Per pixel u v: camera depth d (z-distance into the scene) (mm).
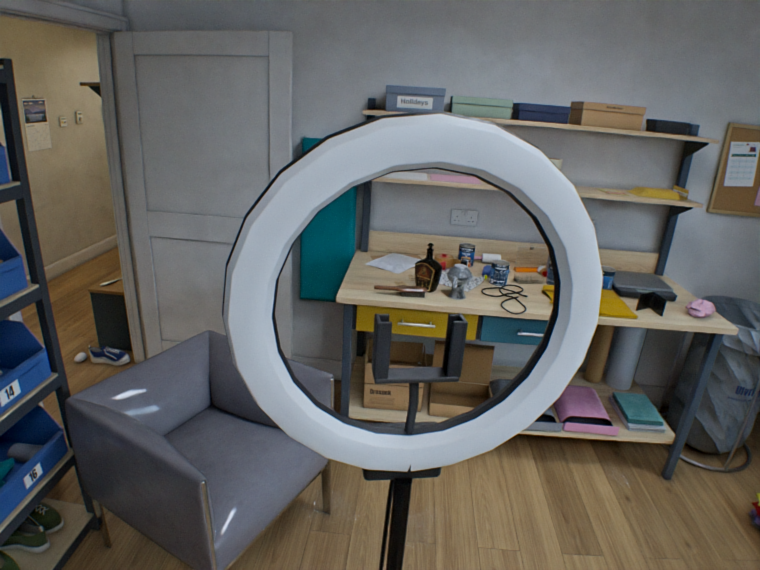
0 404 1386
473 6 2333
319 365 3111
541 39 2356
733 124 2384
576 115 2317
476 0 2322
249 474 1656
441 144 379
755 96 2339
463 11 2345
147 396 1752
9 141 1350
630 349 2678
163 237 2779
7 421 1398
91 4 2202
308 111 2583
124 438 1438
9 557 1585
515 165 392
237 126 2503
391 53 2445
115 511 1625
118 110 2587
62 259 4592
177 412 1831
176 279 2864
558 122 2265
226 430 1840
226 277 414
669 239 2582
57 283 4367
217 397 1977
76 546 1755
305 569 1824
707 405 2429
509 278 2475
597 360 2781
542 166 399
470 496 2236
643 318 2072
